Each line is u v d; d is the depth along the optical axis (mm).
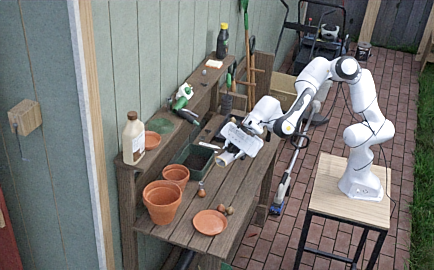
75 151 1812
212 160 2534
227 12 2964
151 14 1974
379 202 2356
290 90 4172
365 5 5854
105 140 1880
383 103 4895
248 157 2614
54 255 2268
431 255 3167
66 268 2294
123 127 2001
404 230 3454
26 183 2034
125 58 1859
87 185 1897
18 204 2142
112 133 1921
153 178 2374
